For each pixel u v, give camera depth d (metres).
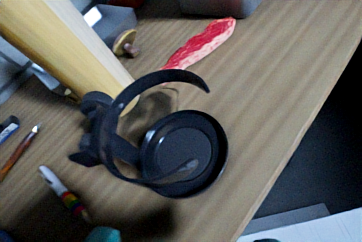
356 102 0.957
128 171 0.217
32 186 0.265
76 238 0.200
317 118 0.992
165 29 0.334
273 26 0.243
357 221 0.251
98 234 0.082
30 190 0.262
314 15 0.227
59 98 0.354
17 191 0.271
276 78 0.204
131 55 0.316
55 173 0.260
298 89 0.189
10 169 0.304
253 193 0.159
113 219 0.195
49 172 0.252
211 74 0.242
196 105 0.227
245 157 0.176
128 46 0.311
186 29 0.310
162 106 0.245
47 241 0.211
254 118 0.192
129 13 0.352
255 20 0.261
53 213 0.227
